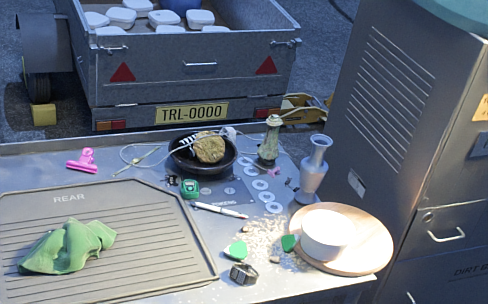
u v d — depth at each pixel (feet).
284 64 9.339
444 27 4.468
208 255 4.512
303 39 13.948
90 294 4.103
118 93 8.650
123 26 10.778
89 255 4.354
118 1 11.796
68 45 9.510
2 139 9.387
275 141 5.463
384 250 4.795
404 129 5.006
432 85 4.655
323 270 4.588
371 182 5.554
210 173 5.217
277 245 4.756
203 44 8.633
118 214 4.767
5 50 11.655
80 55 8.968
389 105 5.159
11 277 4.129
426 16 4.635
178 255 4.506
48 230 4.522
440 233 5.397
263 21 10.143
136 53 8.358
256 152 5.750
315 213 4.705
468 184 5.094
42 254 4.169
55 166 5.177
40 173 5.076
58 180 5.034
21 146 5.215
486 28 4.165
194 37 8.514
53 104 9.786
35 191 4.849
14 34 12.234
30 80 9.623
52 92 10.672
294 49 9.287
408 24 4.839
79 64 9.116
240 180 5.359
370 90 5.414
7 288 4.040
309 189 5.097
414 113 4.888
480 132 4.713
